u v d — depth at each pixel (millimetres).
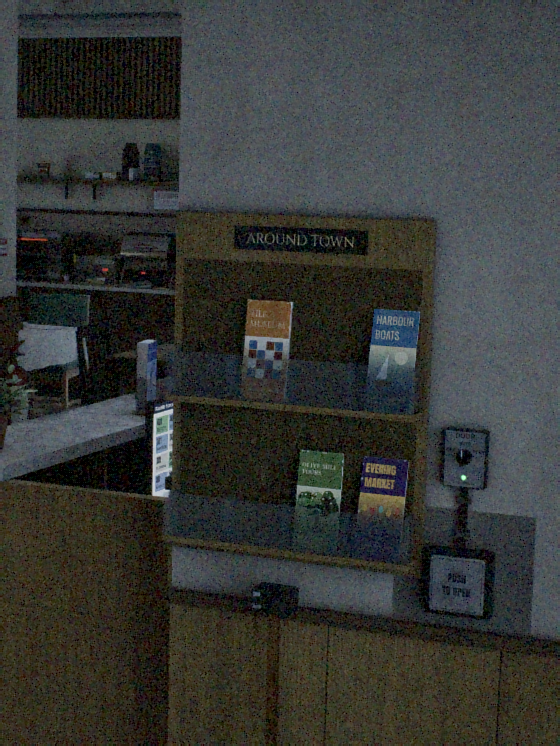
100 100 12665
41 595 3861
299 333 3339
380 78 3230
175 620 3541
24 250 12479
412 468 3276
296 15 3284
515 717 3259
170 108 12436
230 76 3356
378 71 3230
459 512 3268
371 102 3243
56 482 4430
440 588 3260
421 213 3228
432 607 3271
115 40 12541
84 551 3800
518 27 3110
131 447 4963
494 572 3246
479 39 3142
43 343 10007
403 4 3194
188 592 3509
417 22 3187
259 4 3313
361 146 3262
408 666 3337
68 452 4157
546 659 3219
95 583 3798
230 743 3522
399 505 3272
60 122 12837
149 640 3758
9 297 8067
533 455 3194
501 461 3221
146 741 3793
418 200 3228
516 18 3109
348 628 3369
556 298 3141
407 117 3217
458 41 3159
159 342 11947
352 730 3404
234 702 3507
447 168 3197
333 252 3288
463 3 3146
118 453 4885
